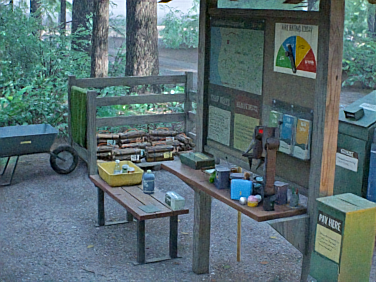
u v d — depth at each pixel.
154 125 10.646
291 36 3.420
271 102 3.663
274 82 3.616
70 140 7.915
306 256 3.407
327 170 3.254
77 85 7.827
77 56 13.431
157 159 7.714
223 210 6.217
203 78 4.324
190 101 8.608
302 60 3.352
